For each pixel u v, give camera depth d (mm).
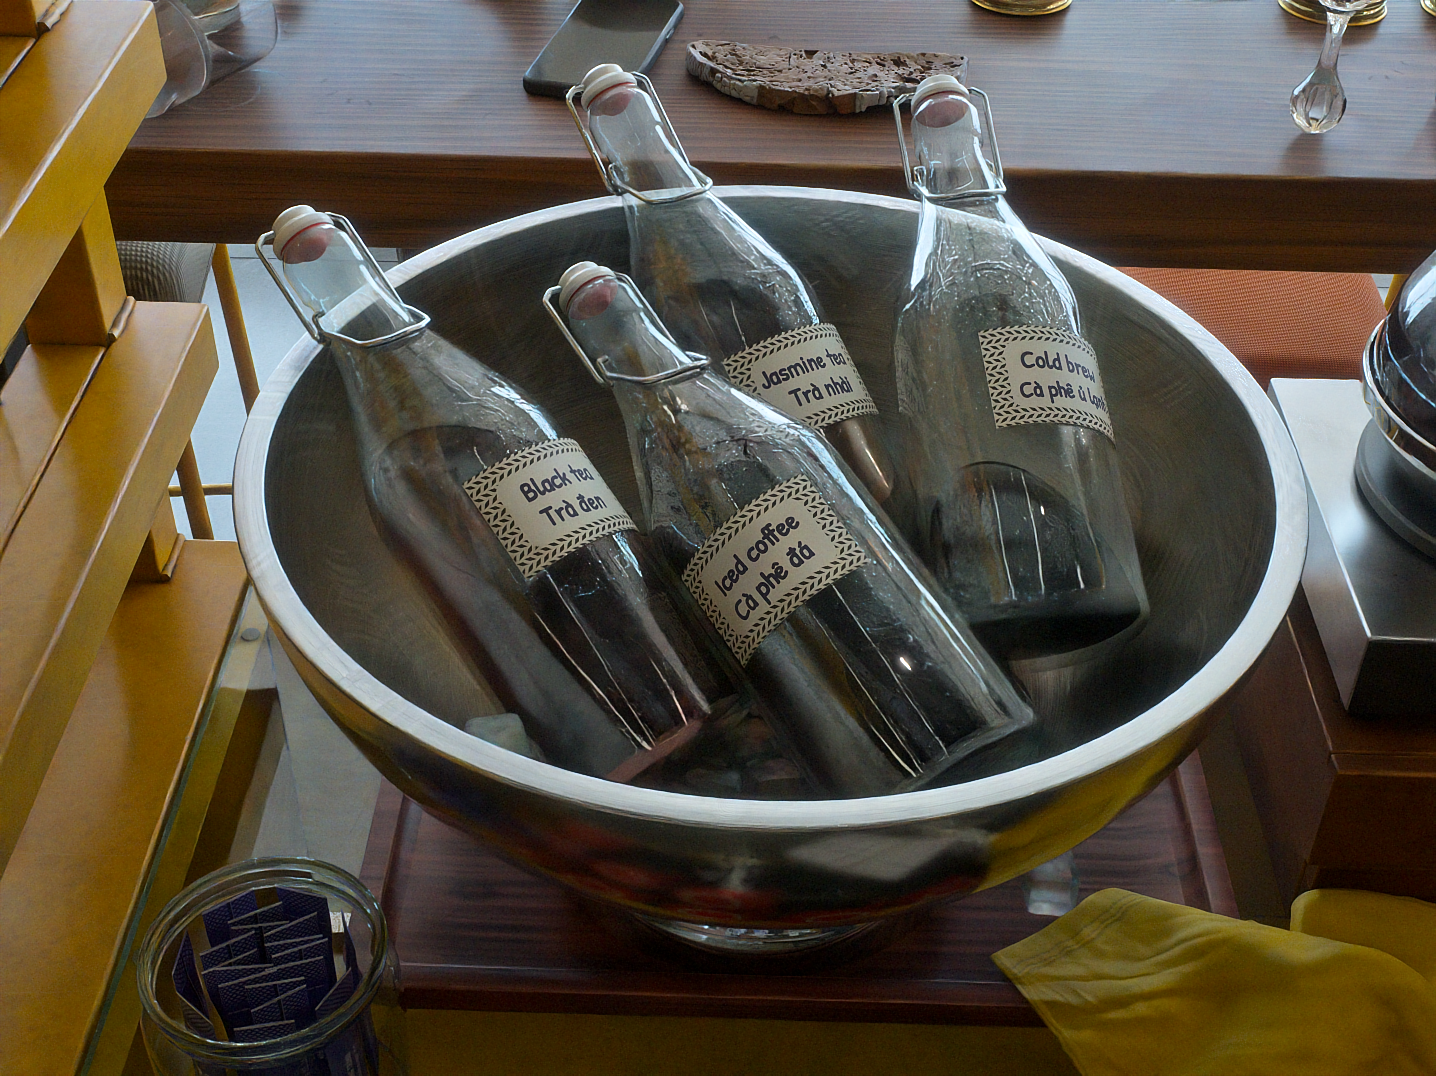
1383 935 779
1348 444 845
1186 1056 748
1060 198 1105
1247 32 1256
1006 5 1267
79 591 764
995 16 1271
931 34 1246
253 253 3069
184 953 681
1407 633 743
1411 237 1116
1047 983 773
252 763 1031
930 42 1236
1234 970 755
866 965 794
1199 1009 757
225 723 934
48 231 718
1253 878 1161
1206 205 1106
